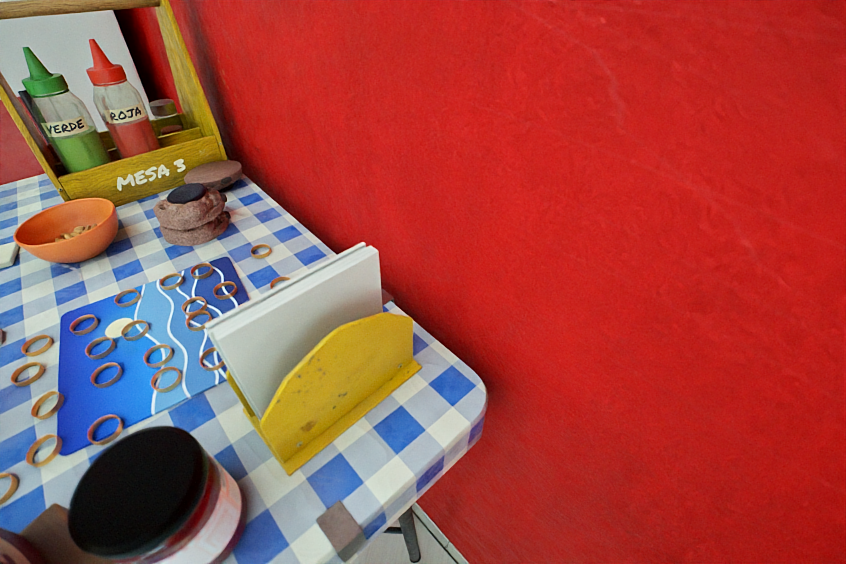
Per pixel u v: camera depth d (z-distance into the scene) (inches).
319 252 17.41
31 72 15.41
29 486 8.97
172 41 19.84
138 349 12.51
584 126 6.98
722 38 4.85
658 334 7.77
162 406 10.98
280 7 12.92
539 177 8.29
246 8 14.90
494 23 7.32
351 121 12.84
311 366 8.86
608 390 9.56
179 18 22.32
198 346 12.81
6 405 10.61
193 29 21.16
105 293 14.61
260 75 16.78
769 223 5.42
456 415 11.60
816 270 5.20
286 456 9.96
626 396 9.19
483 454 17.11
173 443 7.30
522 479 15.38
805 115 4.56
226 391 11.69
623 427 9.73
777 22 4.35
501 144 8.64
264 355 9.11
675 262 6.83
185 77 21.00
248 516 9.02
